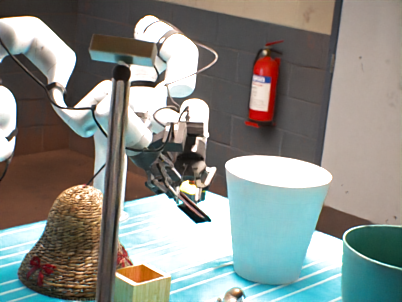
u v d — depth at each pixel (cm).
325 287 243.5
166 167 223.9
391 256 223.1
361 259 199.3
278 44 543.7
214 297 230.1
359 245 219.3
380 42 497.0
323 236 282.5
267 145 558.6
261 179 256.4
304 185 253.8
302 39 531.5
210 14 577.2
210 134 589.5
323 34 521.6
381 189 507.6
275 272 240.3
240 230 239.7
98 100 211.0
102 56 129.3
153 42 128.3
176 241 265.6
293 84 539.7
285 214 233.0
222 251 261.5
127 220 278.7
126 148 209.7
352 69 511.1
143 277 218.2
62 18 655.1
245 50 561.4
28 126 656.1
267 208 232.6
